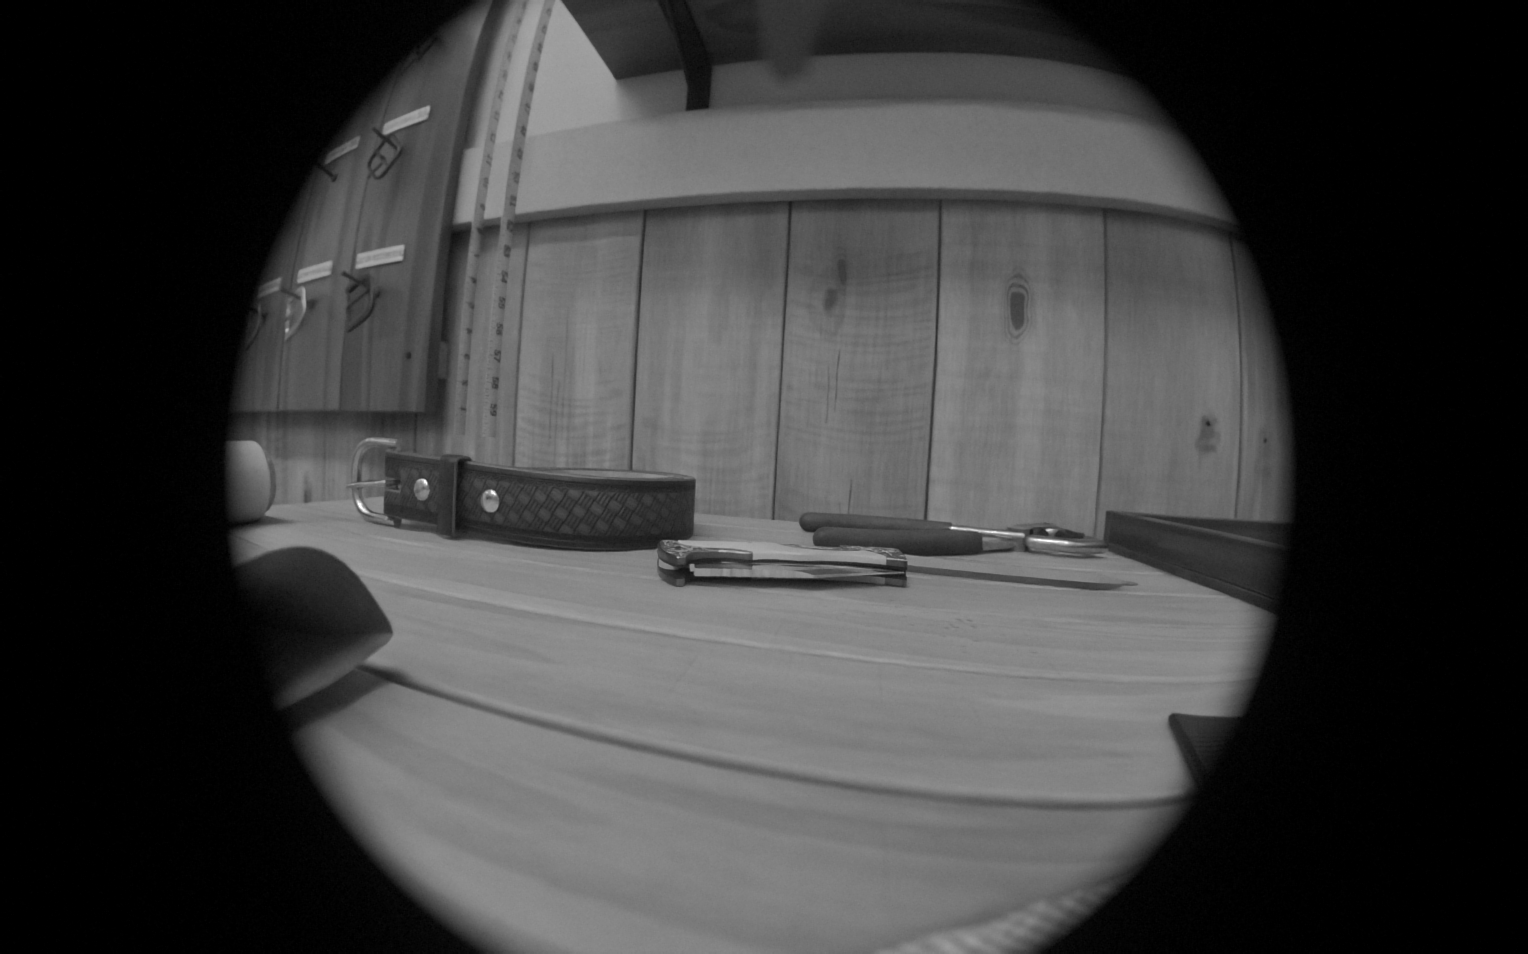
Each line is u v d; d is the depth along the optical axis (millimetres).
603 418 472
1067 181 364
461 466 248
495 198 471
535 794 69
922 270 410
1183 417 369
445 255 478
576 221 473
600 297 469
